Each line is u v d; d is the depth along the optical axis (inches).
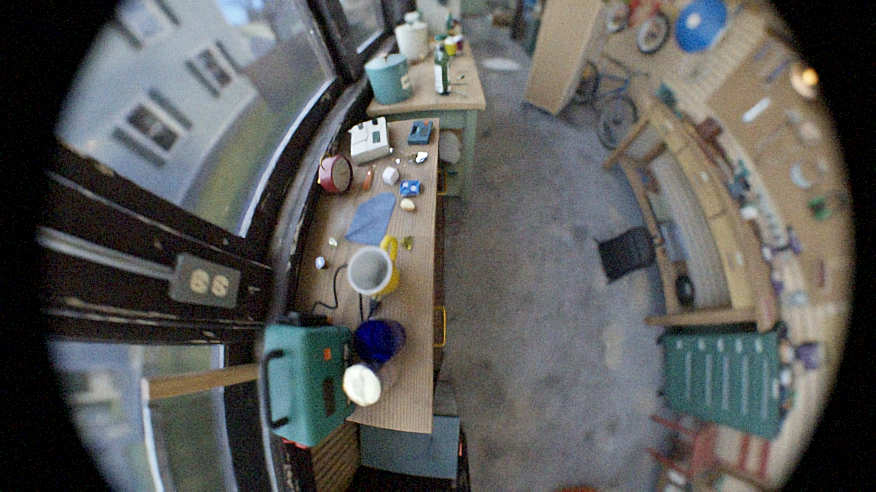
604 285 46.87
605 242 46.59
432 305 16.02
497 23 142.81
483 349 43.79
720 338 18.09
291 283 14.52
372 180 20.63
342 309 16.05
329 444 16.75
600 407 35.30
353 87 24.57
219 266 7.78
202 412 4.54
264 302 12.91
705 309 28.38
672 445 24.25
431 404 13.24
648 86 39.98
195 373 5.14
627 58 43.21
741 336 13.01
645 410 32.05
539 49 46.70
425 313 15.78
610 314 43.96
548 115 72.60
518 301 47.20
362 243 17.95
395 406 13.17
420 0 45.86
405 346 14.92
